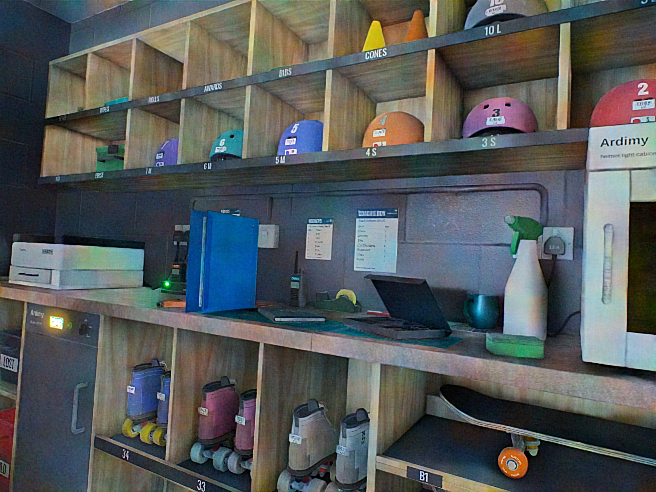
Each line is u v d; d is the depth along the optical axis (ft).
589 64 3.676
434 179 4.493
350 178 4.813
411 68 3.928
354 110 4.358
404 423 3.371
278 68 4.388
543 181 3.990
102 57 5.985
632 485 2.726
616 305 2.356
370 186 4.846
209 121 5.208
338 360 4.593
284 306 4.840
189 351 4.099
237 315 3.869
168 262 6.374
